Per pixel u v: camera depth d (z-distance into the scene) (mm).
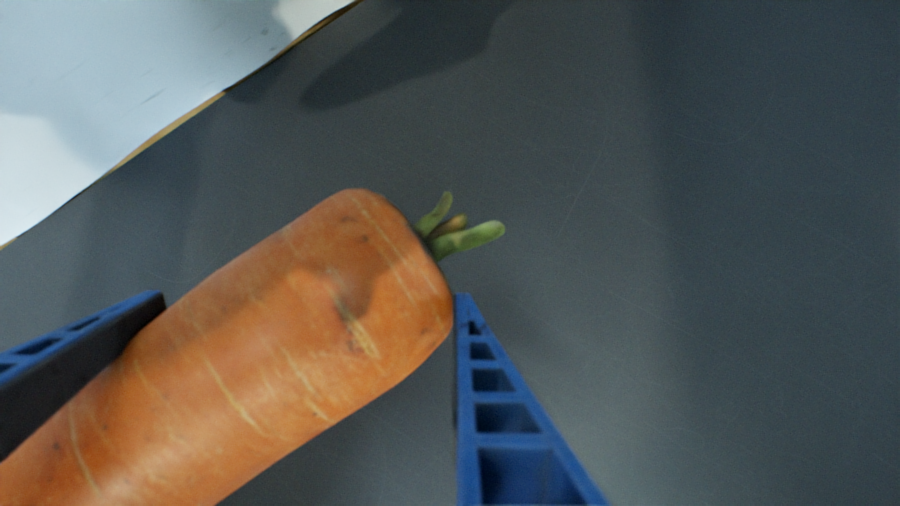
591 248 391
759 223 375
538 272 393
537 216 405
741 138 394
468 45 458
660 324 368
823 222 368
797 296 358
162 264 451
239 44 456
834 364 343
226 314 114
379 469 374
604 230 393
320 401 117
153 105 463
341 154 450
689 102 409
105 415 106
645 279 378
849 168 375
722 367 354
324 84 473
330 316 116
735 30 419
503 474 71
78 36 373
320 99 469
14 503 102
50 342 103
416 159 436
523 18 456
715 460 340
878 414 330
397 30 475
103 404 108
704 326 363
